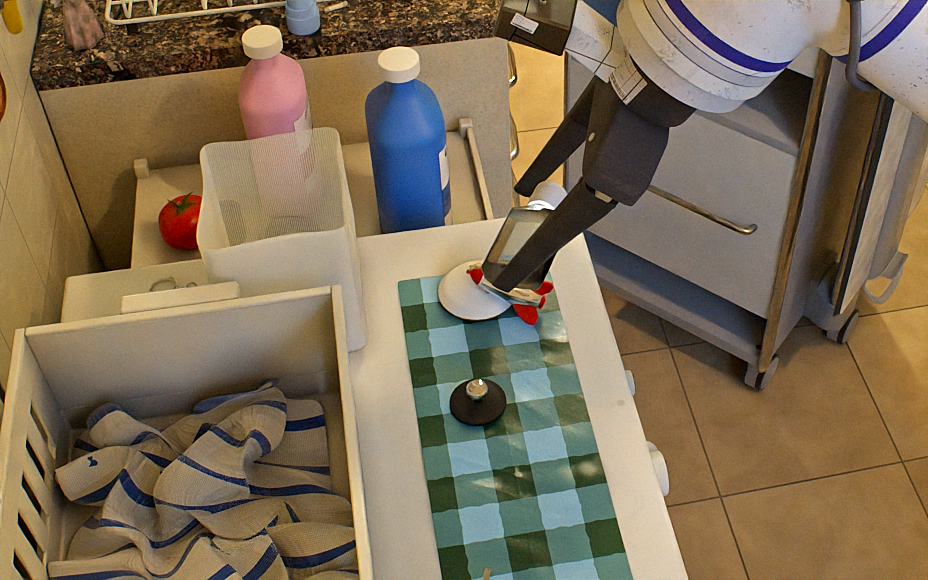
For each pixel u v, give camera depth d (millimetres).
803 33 643
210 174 1114
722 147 1828
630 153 702
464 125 1519
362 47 1438
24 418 929
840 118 1825
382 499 1021
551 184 851
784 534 1955
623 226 2079
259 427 984
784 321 2080
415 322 1163
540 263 778
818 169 1840
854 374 2202
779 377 2192
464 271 1186
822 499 2006
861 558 1926
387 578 967
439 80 1499
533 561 981
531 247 766
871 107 1969
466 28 1454
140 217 1410
